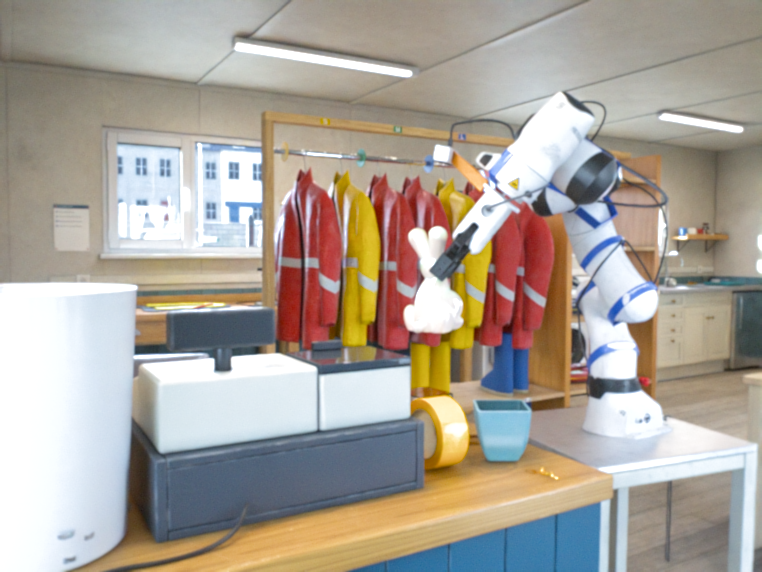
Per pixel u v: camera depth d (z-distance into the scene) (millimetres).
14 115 4023
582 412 1833
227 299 4717
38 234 4121
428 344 3147
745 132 6355
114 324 722
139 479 855
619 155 4025
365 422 923
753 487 1522
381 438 914
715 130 6266
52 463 671
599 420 1611
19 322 642
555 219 3605
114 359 726
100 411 711
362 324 2932
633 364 1605
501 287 3267
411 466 941
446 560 885
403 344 3064
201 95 4593
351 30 3483
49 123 4123
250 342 859
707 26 3380
